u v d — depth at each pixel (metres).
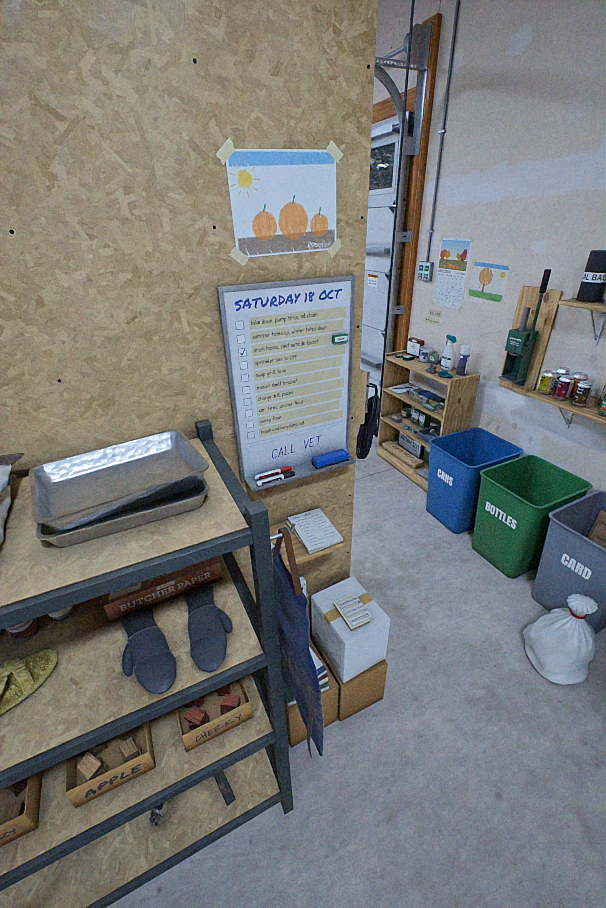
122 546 0.737
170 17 0.744
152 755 1.082
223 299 0.994
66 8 0.684
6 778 0.772
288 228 1.000
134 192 0.835
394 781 1.500
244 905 1.237
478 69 2.235
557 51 1.877
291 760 1.567
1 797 1.037
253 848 1.349
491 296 2.501
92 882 1.183
